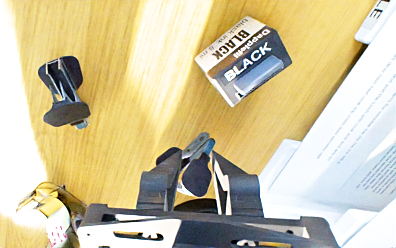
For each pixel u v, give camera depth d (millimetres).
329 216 345
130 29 228
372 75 250
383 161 309
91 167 301
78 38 228
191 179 265
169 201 248
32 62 236
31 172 298
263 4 225
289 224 177
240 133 293
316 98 277
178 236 180
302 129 296
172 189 255
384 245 232
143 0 217
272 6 227
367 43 237
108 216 205
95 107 263
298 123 292
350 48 251
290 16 232
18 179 302
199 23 229
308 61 255
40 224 343
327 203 343
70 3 214
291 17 233
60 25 222
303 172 308
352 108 268
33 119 265
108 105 263
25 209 263
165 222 177
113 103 262
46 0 211
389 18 223
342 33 243
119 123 274
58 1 212
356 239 224
